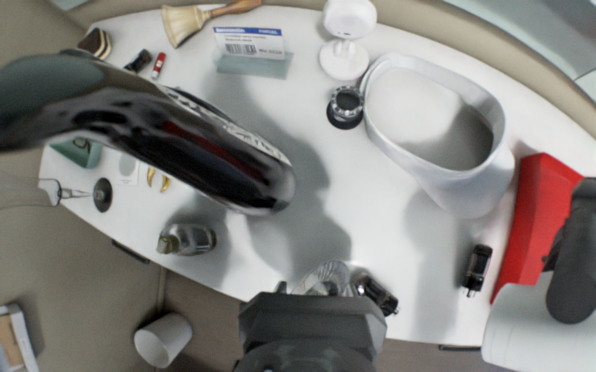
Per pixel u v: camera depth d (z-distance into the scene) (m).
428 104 0.297
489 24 0.215
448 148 0.292
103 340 0.725
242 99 0.320
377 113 0.303
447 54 0.297
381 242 0.294
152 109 0.071
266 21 0.325
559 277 0.067
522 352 0.084
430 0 0.228
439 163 0.292
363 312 0.159
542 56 0.202
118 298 0.850
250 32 0.267
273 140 0.313
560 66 0.177
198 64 0.331
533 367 0.073
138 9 0.352
